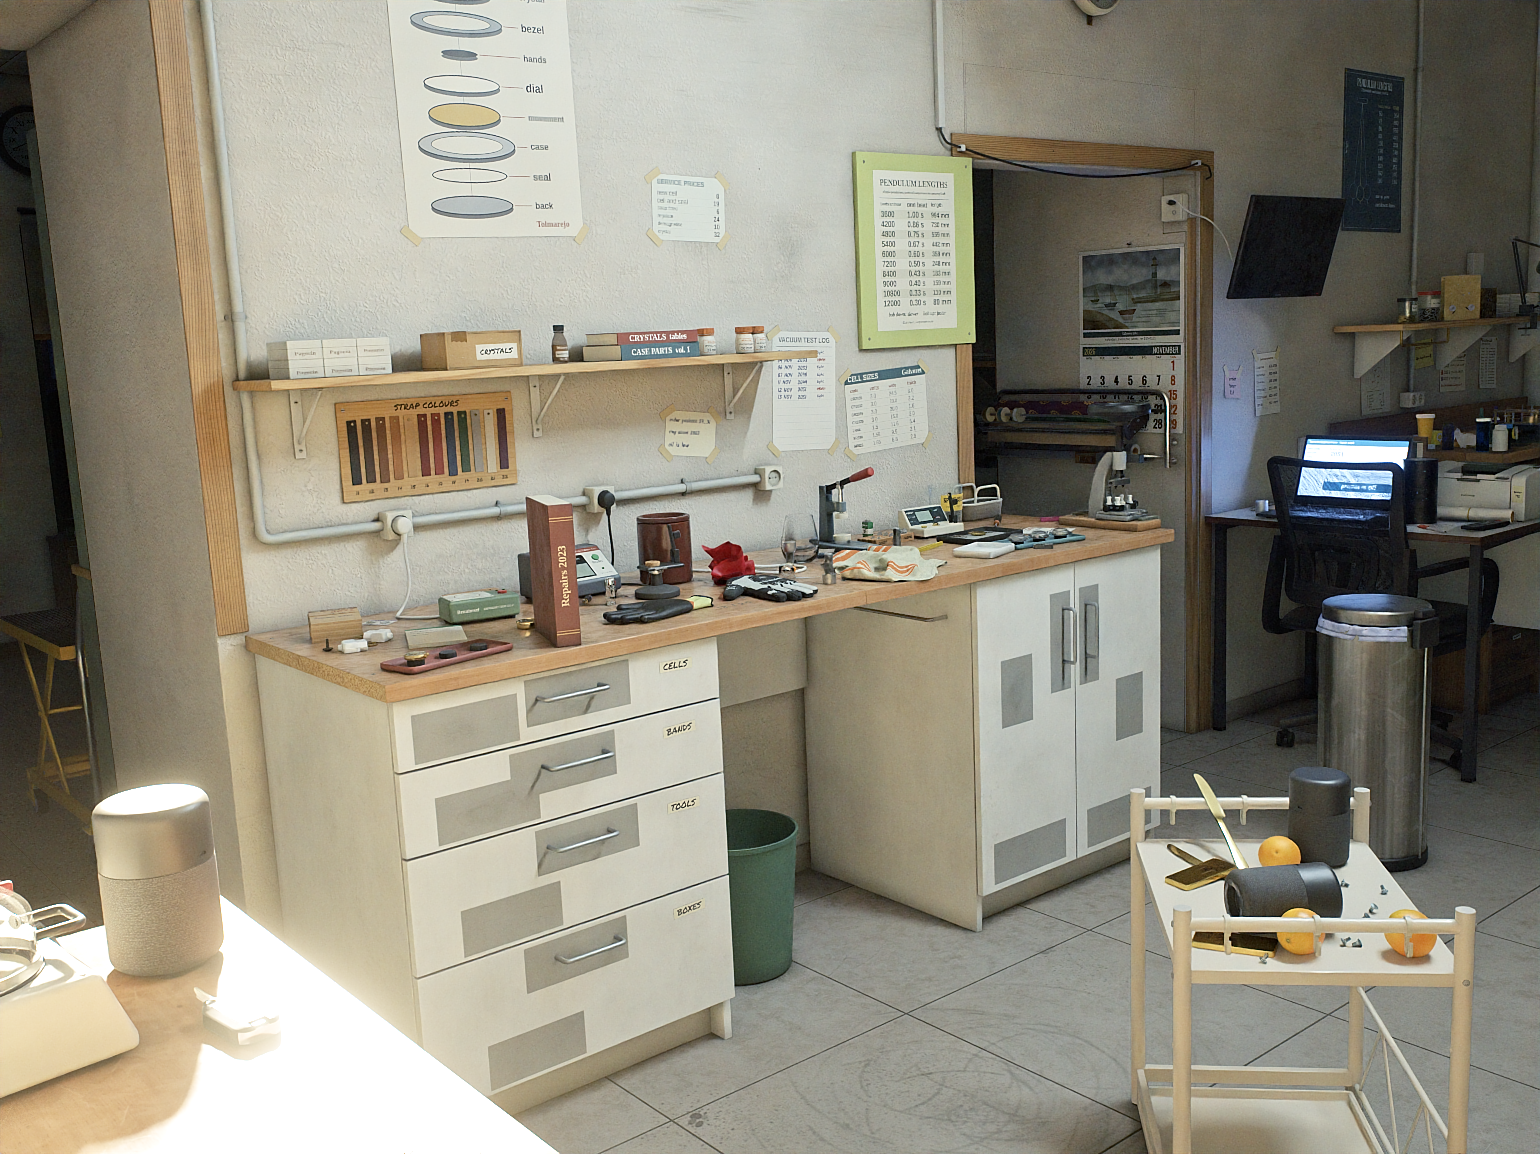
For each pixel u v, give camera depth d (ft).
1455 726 16.122
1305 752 15.426
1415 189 18.096
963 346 13.308
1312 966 6.716
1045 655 11.332
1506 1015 9.577
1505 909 11.238
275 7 9.132
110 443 10.498
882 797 11.878
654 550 10.475
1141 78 14.589
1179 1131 6.855
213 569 9.208
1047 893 11.953
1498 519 14.438
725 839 9.465
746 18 11.436
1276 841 7.755
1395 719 11.859
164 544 9.856
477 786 8.264
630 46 10.793
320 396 9.566
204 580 9.321
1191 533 15.931
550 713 8.523
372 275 9.709
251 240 9.182
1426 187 18.360
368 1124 3.320
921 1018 9.898
